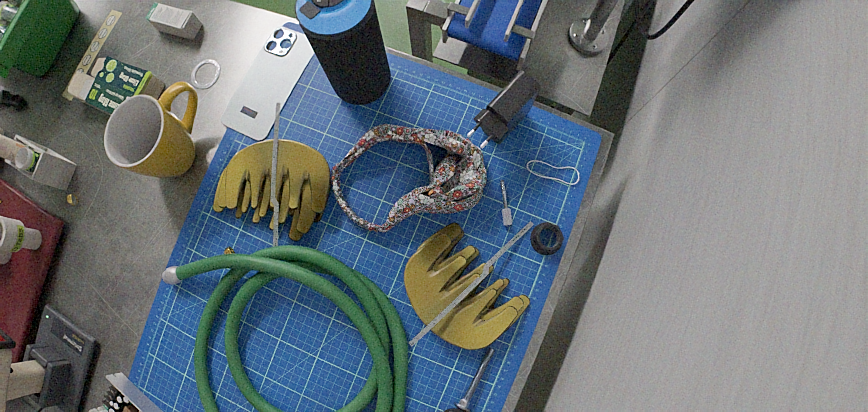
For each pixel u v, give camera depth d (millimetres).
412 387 519
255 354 524
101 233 552
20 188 564
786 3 303
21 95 593
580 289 649
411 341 486
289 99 581
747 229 283
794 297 209
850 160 194
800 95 259
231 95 585
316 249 547
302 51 591
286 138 571
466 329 507
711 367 263
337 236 550
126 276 542
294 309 534
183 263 543
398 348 511
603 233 645
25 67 546
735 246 292
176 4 614
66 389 497
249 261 496
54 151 574
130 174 567
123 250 548
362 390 506
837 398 150
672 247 399
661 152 521
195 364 506
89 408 508
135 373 517
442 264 529
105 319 531
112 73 549
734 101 364
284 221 535
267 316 533
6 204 537
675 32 614
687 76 510
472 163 529
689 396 273
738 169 323
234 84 588
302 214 533
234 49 598
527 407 652
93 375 517
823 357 170
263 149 534
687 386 281
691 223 377
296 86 584
